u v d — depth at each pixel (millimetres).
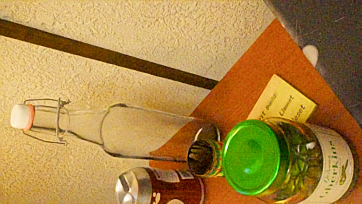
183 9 518
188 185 564
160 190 528
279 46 529
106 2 470
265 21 589
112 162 729
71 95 565
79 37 495
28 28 454
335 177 386
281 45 527
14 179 665
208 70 628
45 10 451
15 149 610
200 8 527
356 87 169
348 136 437
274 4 211
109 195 816
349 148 413
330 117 457
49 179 700
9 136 584
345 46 176
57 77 531
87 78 551
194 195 566
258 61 552
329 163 377
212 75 641
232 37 590
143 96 621
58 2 449
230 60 628
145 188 515
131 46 535
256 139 364
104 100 597
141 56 555
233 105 574
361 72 168
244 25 580
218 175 467
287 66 514
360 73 169
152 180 525
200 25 550
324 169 371
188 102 672
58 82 538
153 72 573
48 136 614
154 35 535
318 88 474
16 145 604
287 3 204
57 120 435
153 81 603
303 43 193
